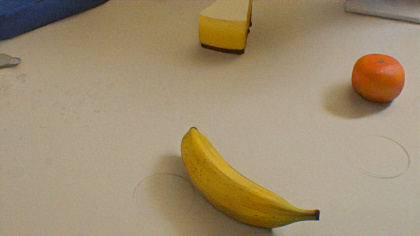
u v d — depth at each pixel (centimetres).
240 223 62.2
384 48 86.9
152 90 79.0
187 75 81.6
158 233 61.1
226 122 74.3
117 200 64.4
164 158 69.4
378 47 87.1
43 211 63.2
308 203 64.3
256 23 91.8
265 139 72.0
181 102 77.2
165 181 66.6
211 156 64.6
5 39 88.0
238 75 81.7
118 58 84.5
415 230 61.5
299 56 85.2
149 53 85.5
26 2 86.4
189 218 62.6
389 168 68.3
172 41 87.9
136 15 93.3
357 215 63.0
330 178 67.1
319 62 84.1
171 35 89.1
